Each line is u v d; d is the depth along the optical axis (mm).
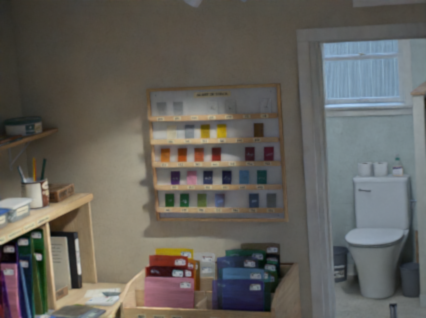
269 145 4983
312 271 5020
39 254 4942
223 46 4989
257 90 4956
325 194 4991
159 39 5094
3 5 5265
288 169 4986
